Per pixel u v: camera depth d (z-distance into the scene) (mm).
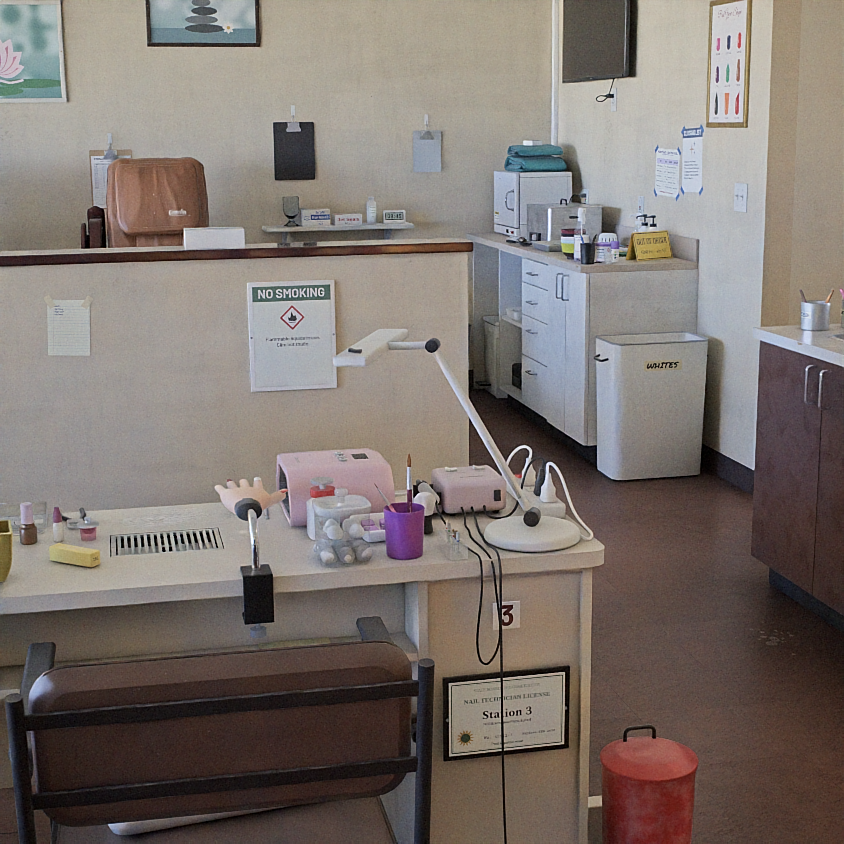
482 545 2487
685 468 5997
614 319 6089
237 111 7551
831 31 5383
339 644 1868
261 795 1889
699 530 5224
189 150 7538
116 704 1798
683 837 2624
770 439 4396
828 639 4103
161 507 2761
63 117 7361
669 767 2592
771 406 4376
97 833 2097
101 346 3742
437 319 3930
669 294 6122
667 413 5921
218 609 2468
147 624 2445
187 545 2510
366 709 1876
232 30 7450
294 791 1897
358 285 3861
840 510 3989
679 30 6181
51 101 7317
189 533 2590
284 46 7535
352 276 3853
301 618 2505
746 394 5733
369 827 2114
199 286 3767
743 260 5689
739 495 5709
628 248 6225
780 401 4314
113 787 1833
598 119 7260
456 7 7693
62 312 3701
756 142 5514
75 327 3716
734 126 5663
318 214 7606
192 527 2620
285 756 1876
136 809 1857
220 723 1838
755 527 4536
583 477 6031
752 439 5702
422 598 2425
